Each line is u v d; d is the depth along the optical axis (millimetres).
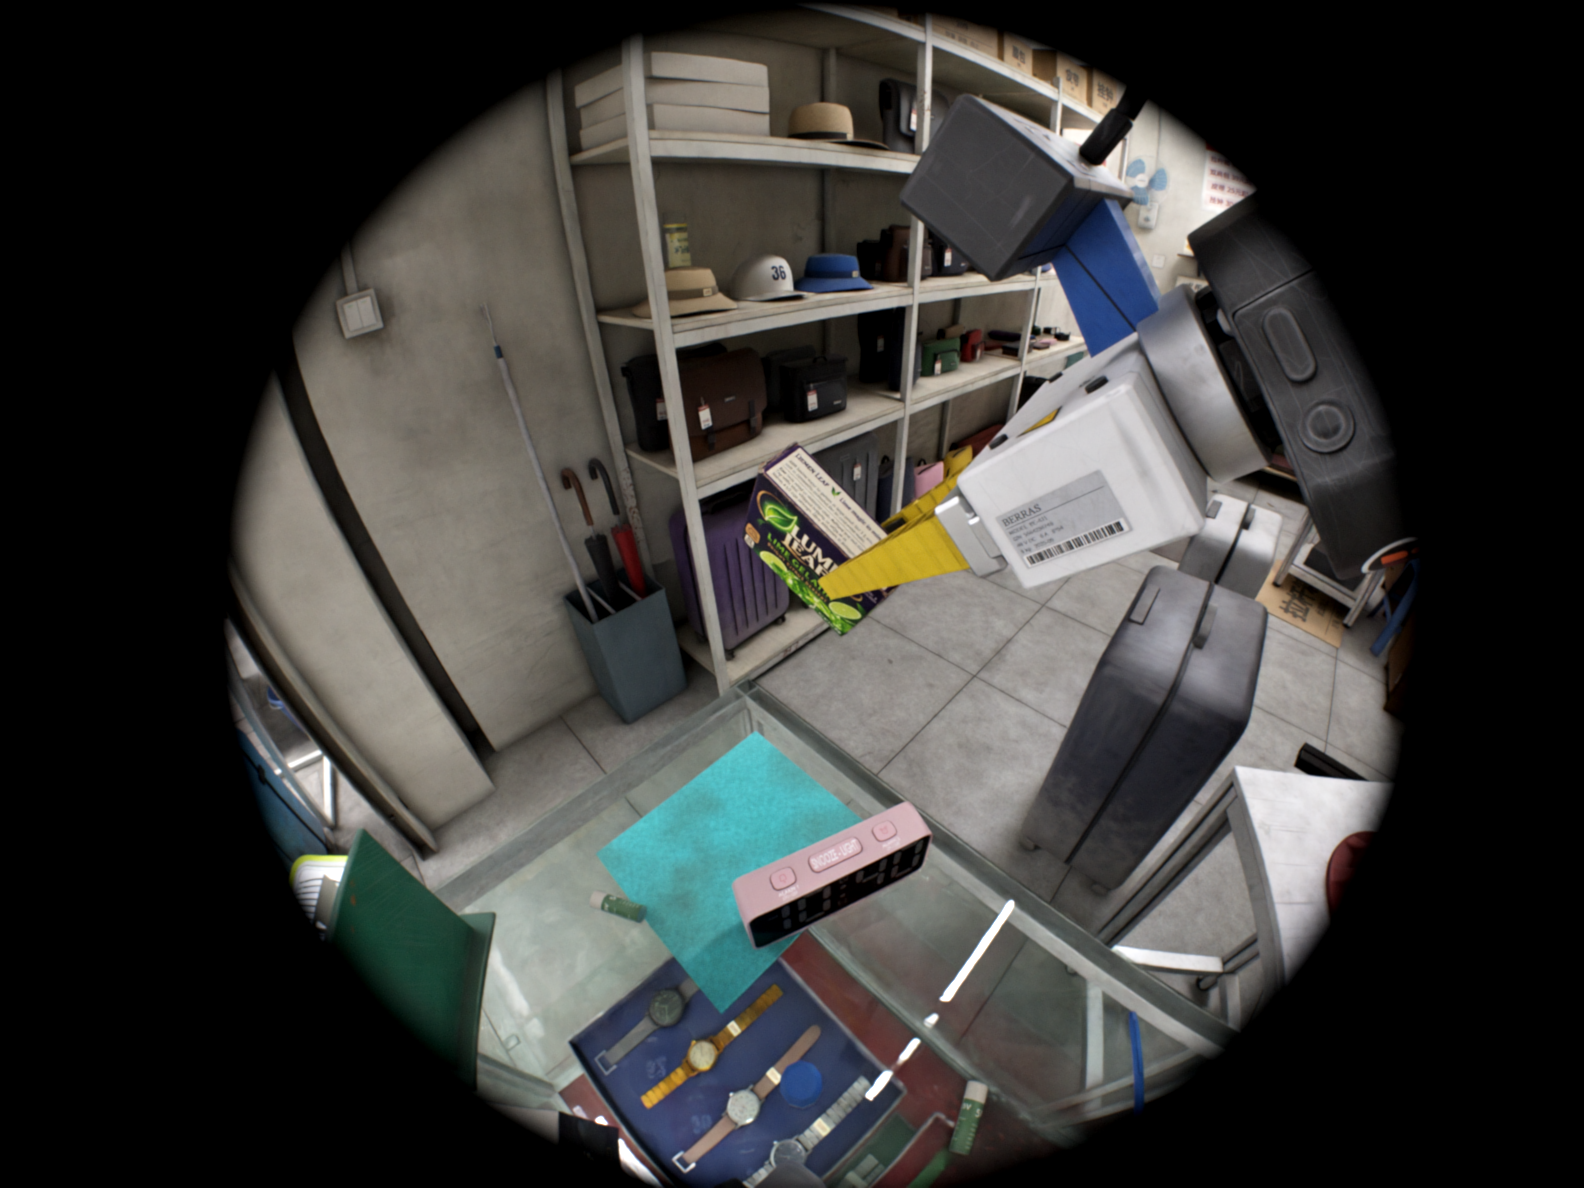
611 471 1598
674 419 1225
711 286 1238
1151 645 997
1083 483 128
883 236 1703
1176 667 947
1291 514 3049
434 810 1441
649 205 958
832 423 1698
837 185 1715
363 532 1277
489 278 1128
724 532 1598
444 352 1130
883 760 1683
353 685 1144
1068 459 127
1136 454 118
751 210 1536
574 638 1753
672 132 918
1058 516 137
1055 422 125
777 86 1384
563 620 1693
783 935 404
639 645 1682
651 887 438
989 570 168
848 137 1287
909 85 1418
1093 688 1022
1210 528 1571
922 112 1330
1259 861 584
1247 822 631
